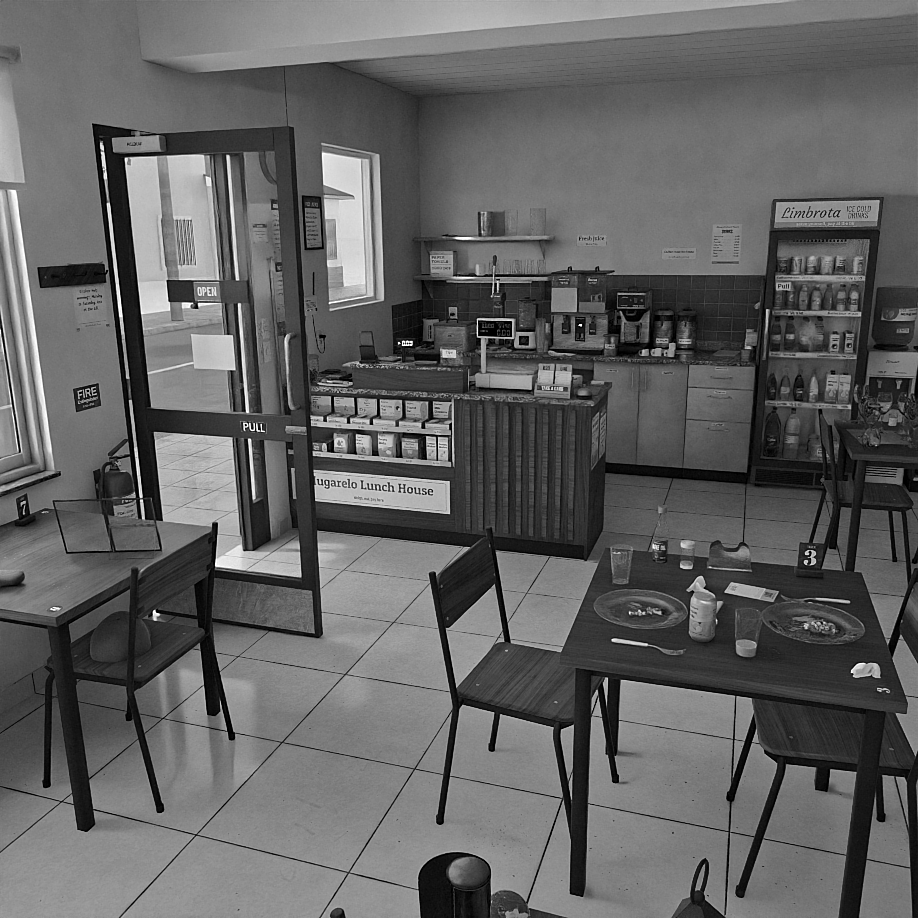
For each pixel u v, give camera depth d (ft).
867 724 6.584
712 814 8.864
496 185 22.294
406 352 21.985
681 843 8.450
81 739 8.529
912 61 18.371
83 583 8.698
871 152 19.387
